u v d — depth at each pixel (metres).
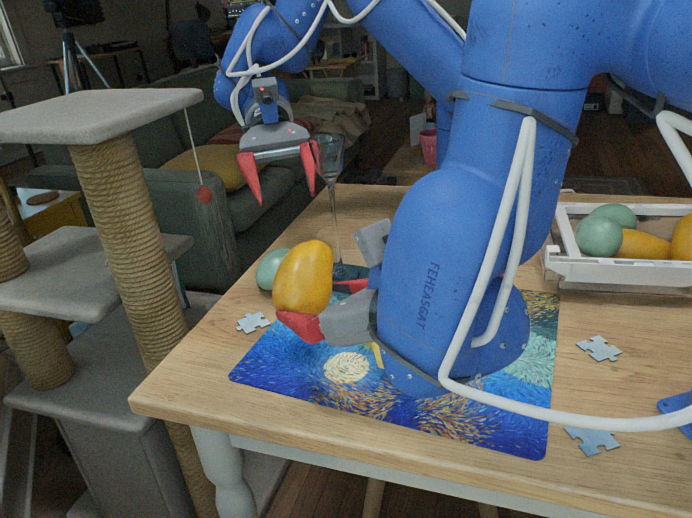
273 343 0.651
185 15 6.026
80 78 3.197
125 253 0.788
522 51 0.278
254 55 0.765
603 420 0.257
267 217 2.153
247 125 0.807
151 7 5.769
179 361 0.636
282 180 2.199
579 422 0.264
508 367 0.579
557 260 0.660
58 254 1.032
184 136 2.459
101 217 0.760
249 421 0.540
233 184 1.911
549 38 0.272
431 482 0.569
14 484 1.268
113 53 4.751
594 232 0.663
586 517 0.521
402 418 0.524
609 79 0.346
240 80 0.772
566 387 0.547
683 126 0.263
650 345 0.596
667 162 3.125
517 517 1.187
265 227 2.142
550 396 0.535
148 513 1.121
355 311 0.466
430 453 0.485
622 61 0.290
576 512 0.522
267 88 0.730
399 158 2.217
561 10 0.267
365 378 0.581
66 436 1.072
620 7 0.272
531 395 0.538
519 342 0.378
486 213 0.300
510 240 0.310
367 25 0.681
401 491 1.270
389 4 0.656
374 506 0.973
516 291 0.387
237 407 0.559
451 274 0.305
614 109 4.176
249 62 0.760
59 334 1.066
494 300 0.371
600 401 0.526
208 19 5.820
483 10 0.287
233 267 1.882
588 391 0.540
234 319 0.708
